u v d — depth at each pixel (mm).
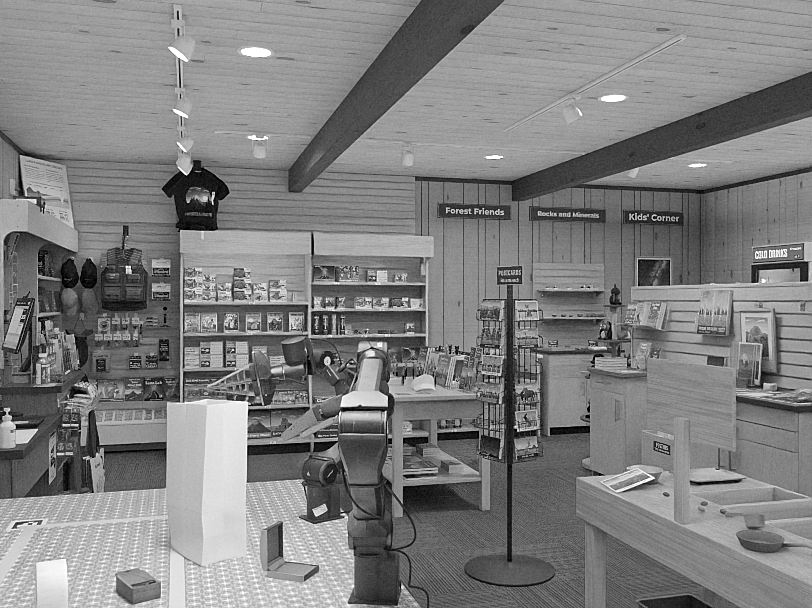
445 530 4863
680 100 5115
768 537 2047
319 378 7700
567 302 8733
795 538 2093
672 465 5260
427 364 6262
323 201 7988
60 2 3441
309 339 1990
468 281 8436
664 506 2415
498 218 8517
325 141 5768
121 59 4255
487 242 8496
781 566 1872
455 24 3084
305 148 6743
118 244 7430
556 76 4569
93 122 5769
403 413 5170
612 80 4648
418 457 5727
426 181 8301
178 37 3595
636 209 9007
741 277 8626
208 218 7139
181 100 4744
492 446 4048
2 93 4963
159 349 7438
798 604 1789
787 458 4040
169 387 7527
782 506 2467
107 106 5292
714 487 2661
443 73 4508
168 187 7140
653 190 9052
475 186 8456
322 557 1735
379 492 1379
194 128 5965
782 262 7019
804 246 6768
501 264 8542
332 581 1588
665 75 4544
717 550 2063
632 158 6251
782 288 4765
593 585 2743
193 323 7229
